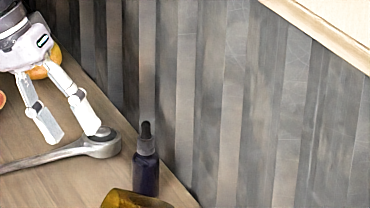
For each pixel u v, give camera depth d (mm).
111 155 1080
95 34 1236
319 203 774
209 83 929
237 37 870
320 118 777
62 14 1386
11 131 1143
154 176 994
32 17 795
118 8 1169
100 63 1243
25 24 773
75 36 1324
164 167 1079
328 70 717
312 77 774
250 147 911
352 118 701
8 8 761
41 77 1259
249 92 888
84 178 1052
